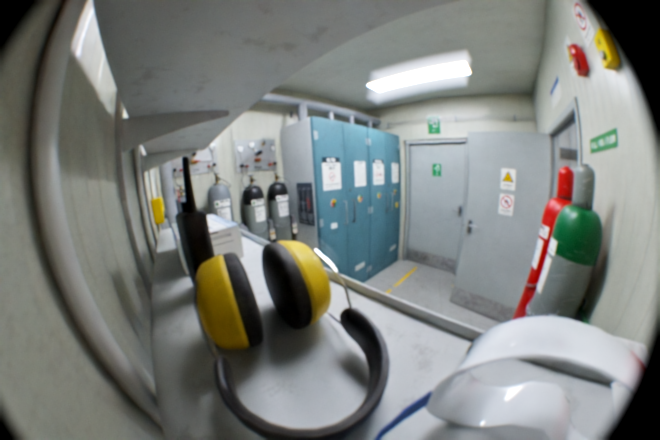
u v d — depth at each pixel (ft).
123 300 0.566
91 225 0.423
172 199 4.392
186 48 0.434
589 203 0.862
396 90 7.132
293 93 7.401
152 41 0.329
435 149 8.423
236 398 0.273
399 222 10.645
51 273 0.182
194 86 0.727
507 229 4.714
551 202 1.725
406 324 0.584
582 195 0.934
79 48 0.174
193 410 0.319
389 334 0.555
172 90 0.695
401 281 9.133
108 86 0.517
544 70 1.930
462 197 7.985
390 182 9.365
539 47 1.549
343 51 4.408
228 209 5.825
